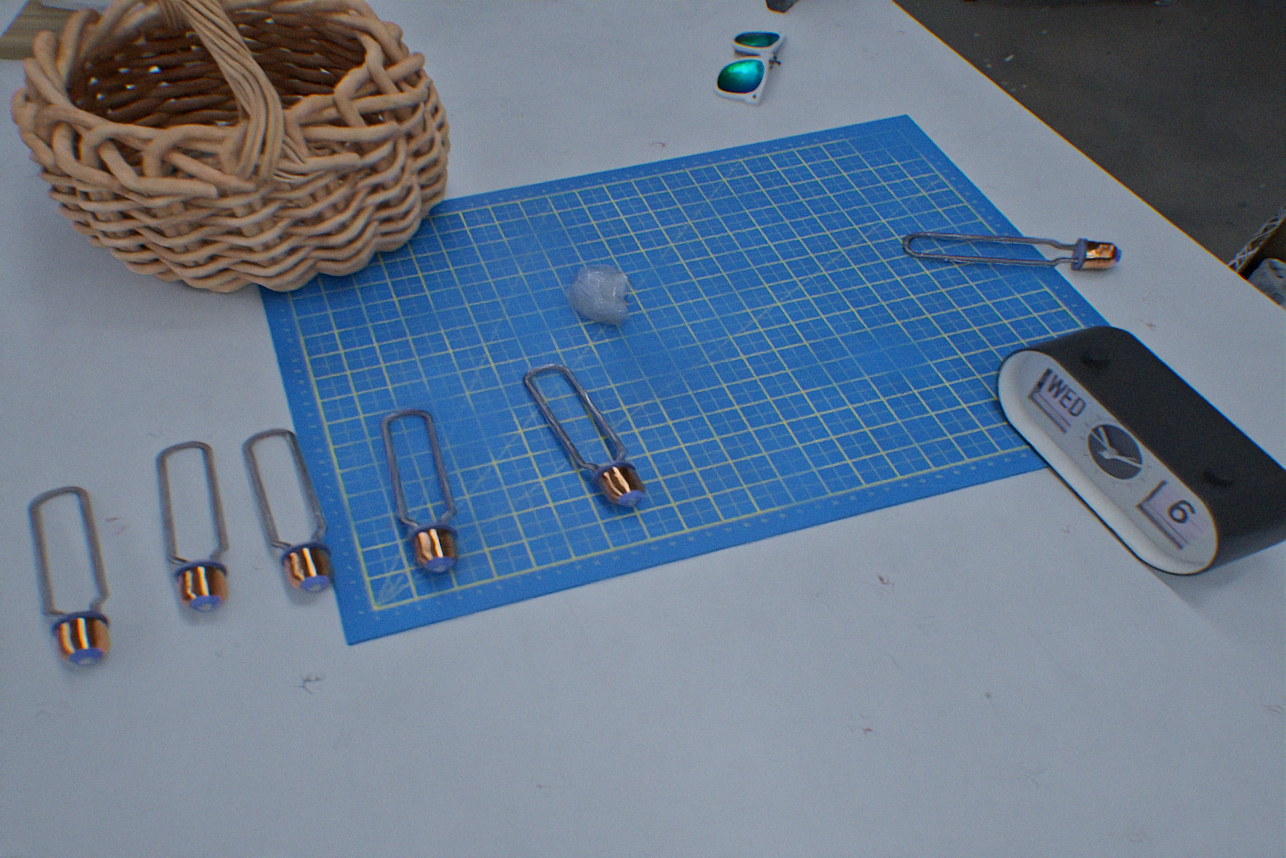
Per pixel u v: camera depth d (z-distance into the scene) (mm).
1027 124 965
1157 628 636
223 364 774
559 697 606
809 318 802
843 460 714
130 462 716
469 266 839
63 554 669
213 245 745
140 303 815
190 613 642
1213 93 2503
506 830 559
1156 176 2307
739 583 655
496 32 1066
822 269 837
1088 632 634
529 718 598
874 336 789
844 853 552
